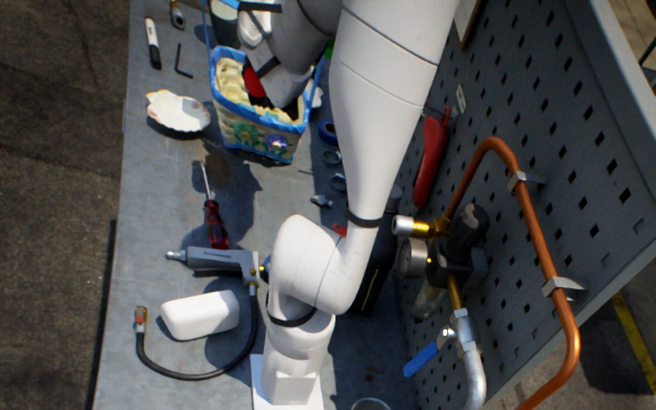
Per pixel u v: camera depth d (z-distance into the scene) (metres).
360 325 0.935
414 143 0.918
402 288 0.963
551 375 2.296
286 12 0.664
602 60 0.467
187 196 0.943
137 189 0.911
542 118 0.551
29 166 1.885
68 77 2.153
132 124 0.981
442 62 0.809
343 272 0.528
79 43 2.265
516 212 0.589
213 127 1.056
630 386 2.439
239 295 0.874
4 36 2.135
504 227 0.613
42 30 2.223
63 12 2.316
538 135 0.556
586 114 0.514
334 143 1.166
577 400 2.271
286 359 0.671
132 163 0.935
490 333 0.636
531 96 0.573
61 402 1.516
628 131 0.432
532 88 0.572
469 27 0.703
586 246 0.474
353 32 0.411
